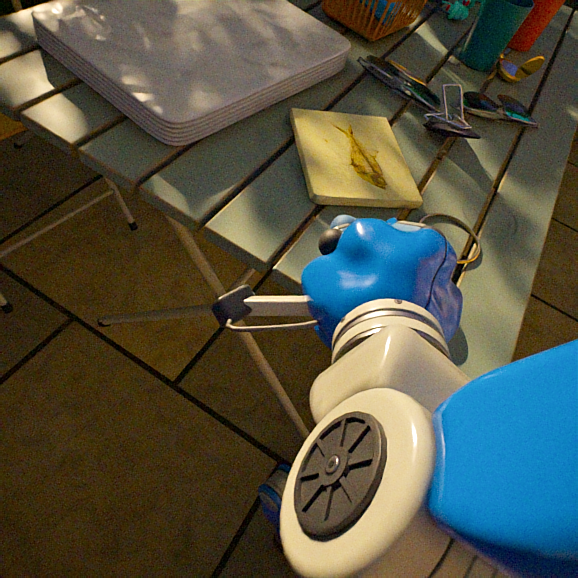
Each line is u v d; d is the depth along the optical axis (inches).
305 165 19.91
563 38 36.96
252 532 36.93
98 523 35.17
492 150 24.60
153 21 22.49
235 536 36.60
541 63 28.66
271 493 29.45
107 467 37.56
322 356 47.83
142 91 19.04
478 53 29.09
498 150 24.72
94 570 33.42
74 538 34.30
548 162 25.06
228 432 41.27
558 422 4.42
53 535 34.14
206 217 17.80
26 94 19.52
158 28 22.20
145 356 43.85
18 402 39.06
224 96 20.04
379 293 9.60
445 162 23.01
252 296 11.52
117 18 21.97
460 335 16.70
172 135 18.99
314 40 24.80
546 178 24.08
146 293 47.90
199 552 35.43
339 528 5.47
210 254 52.66
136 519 35.84
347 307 9.88
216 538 36.22
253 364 45.66
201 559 35.19
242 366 45.29
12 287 45.22
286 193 19.24
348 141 21.53
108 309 45.92
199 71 20.78
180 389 42.72
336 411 7.20
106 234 51.28
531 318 57.19
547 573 3.94
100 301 46.26
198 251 30.17
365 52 28.23
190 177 18.62
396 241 10.10
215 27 23.37
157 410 41.10
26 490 35.45
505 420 4.90
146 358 43.75
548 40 35.79
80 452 37.80
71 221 51.34
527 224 21.41
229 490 38.47
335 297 10.16
